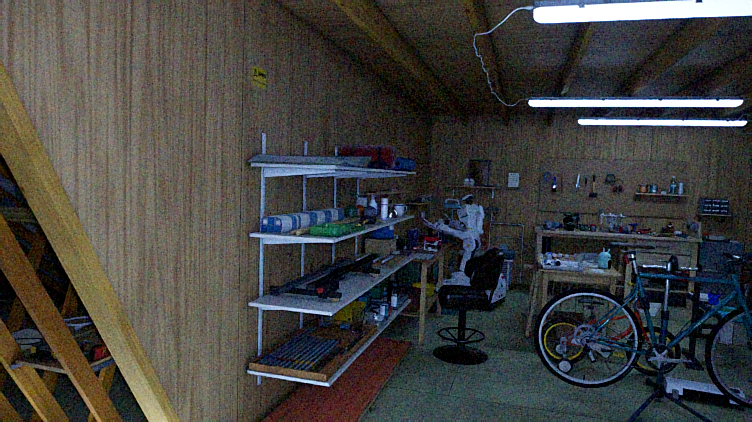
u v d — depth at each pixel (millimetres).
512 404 3485
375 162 3716
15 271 1916
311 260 3619
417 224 7208
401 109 5941
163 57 2046
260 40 2774
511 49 3805
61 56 1596
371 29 2864
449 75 4851
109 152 1806
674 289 6512
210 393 2493
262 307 2911
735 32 3156
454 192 7753
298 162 2624
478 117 7591
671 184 6809
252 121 2741
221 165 2483
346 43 3810
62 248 1709
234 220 2622
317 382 2680
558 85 5112
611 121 6078
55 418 2578
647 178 6970
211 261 2445
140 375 2028
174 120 2132
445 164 7768
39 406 2486
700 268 4402
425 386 3741
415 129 6741
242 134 2651
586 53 3832
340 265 3662
